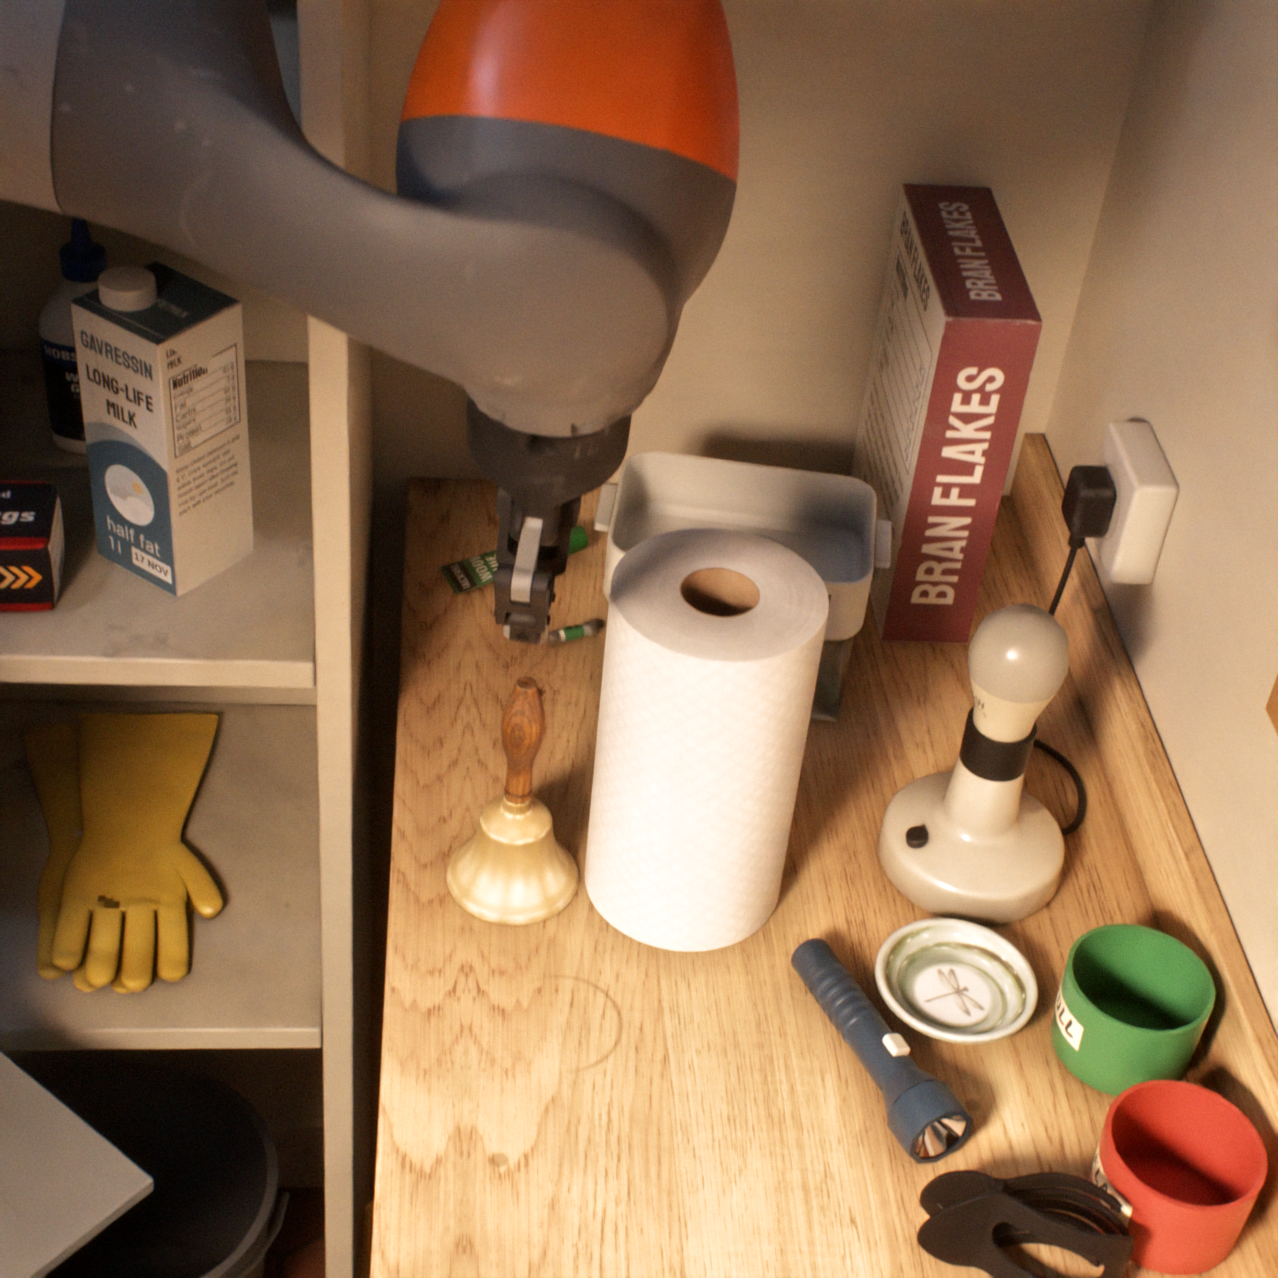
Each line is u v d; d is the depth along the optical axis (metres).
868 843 1.359
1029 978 1.249
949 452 1.423
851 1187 1.148
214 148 0.745
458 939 1.263
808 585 1.186
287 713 1.769
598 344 0.770
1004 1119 1.194
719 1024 1.229
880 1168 1.160
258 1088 2.096
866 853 1.352
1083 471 1.395
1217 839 1.278
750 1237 1.118
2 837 1.630
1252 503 1.236
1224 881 1.266
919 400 1.426
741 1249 1.111
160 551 1.320
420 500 1.614
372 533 1.656
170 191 0.761
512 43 0.753
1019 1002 1.244
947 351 1.372
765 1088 1.196
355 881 1.466
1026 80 1.467
